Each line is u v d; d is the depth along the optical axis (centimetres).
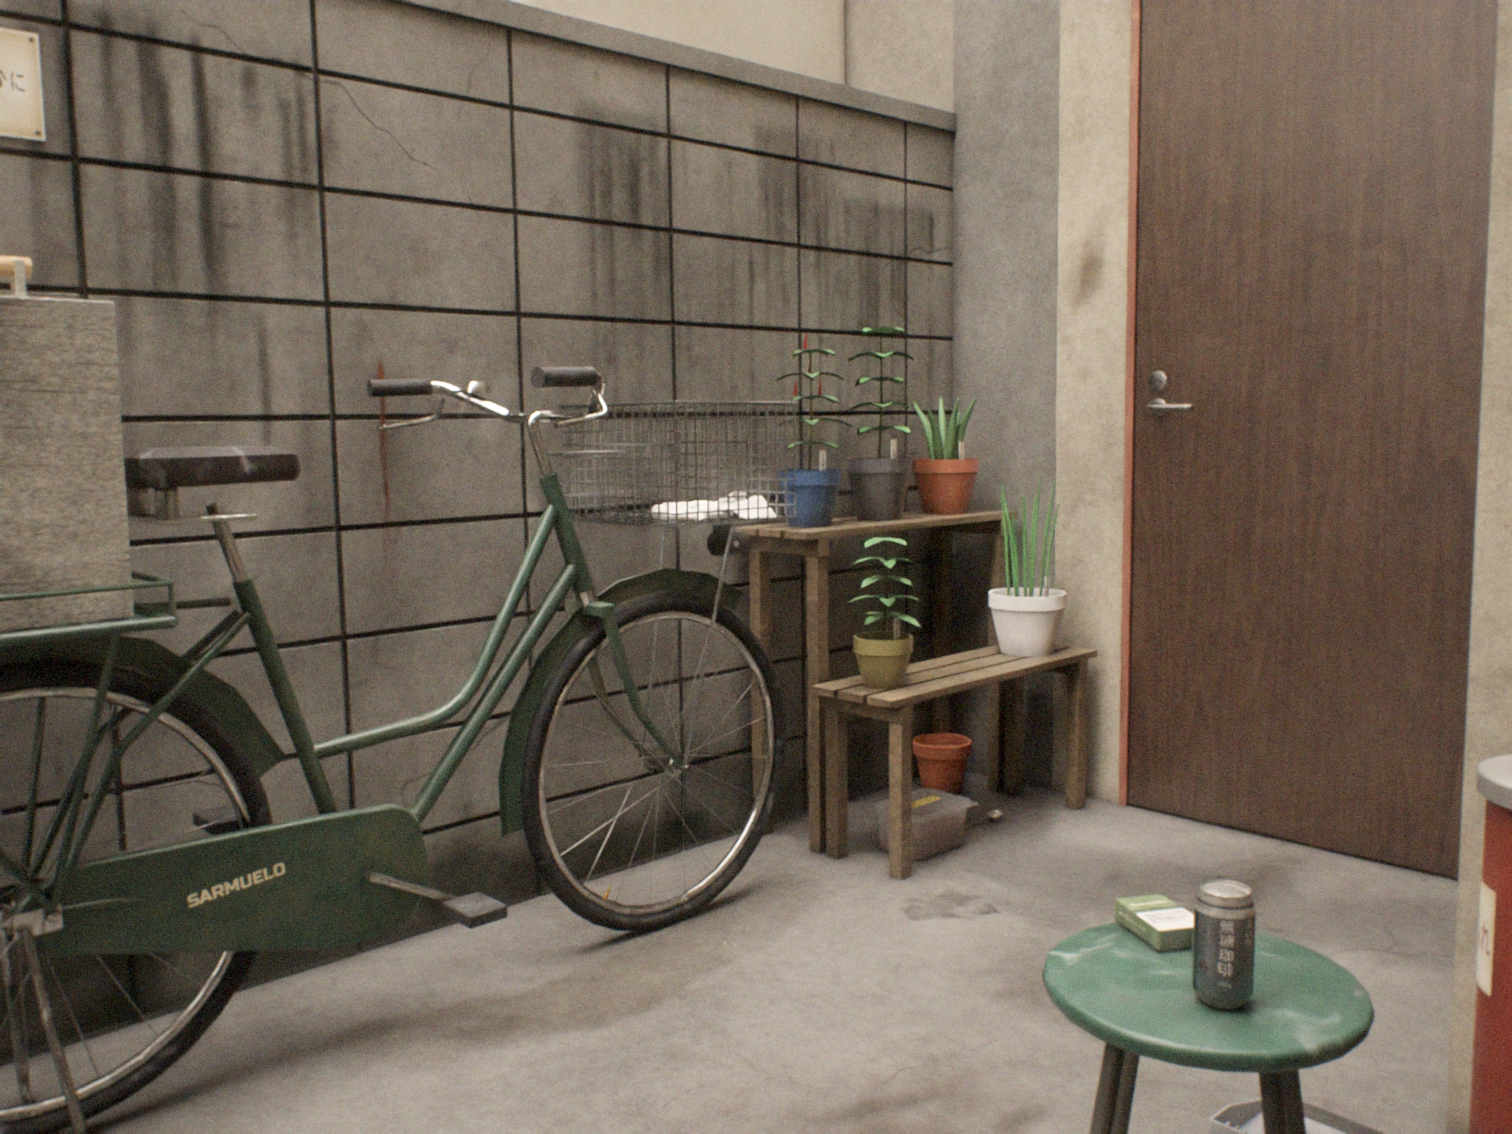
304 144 220.3
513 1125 178.7
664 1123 178.7
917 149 332.6
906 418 337.5
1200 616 302.6
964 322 345.0
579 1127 178.0
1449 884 264.5
